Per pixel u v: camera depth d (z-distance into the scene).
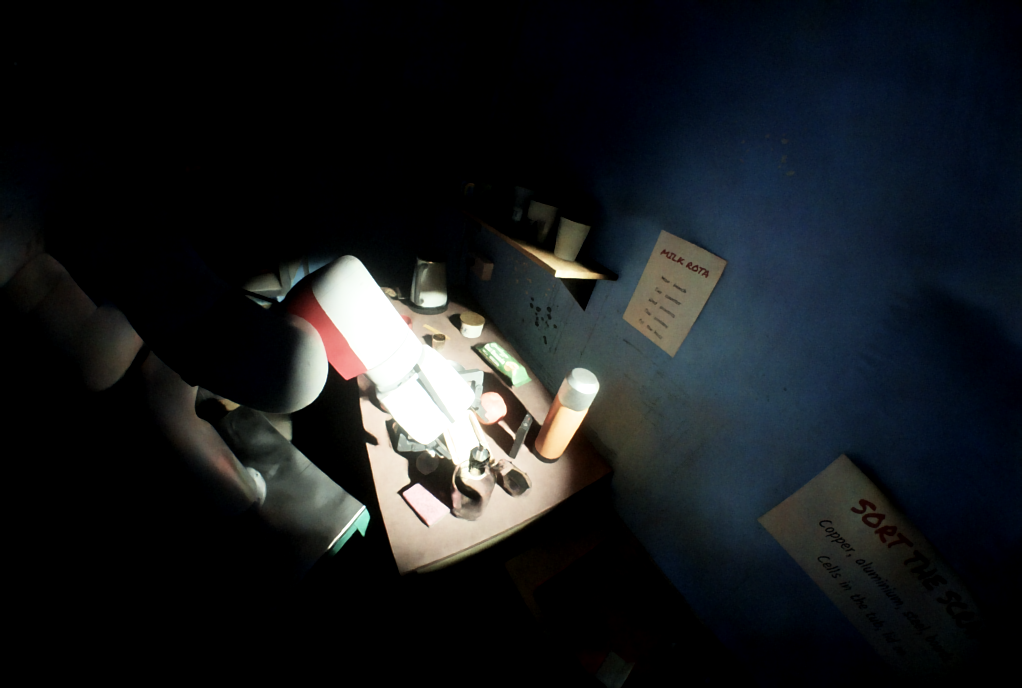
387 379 0.270
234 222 1.039
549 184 0.745
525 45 0.725
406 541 0.411
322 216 1.332
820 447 0.293
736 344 0.403
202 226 0.930
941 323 0.152
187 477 0.222
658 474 0.555
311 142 1.065
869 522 0.214
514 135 0.856
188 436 0.214
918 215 0.156
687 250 0.452
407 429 0.313
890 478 0.202
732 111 0.326
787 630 0.282
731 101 0.321
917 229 0.162
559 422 0.561
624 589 0.530
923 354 0.174
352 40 0.845
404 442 0.337
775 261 0.333
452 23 1.007
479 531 0.467
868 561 0.201
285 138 0.974
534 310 0.885
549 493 0.575
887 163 0.172
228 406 1.098
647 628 0.453
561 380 0.811
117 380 0.133
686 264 0.458
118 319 0.138
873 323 0.228
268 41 0.632
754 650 0.325
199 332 0.108
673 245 0.474
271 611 0.233
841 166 0.223
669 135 0.432
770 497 0.355
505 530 0.486
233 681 0.331
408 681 0.600
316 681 0.481
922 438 0.171
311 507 0.391
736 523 0.404
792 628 0.276
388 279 1.814
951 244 0.128
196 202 0.848
